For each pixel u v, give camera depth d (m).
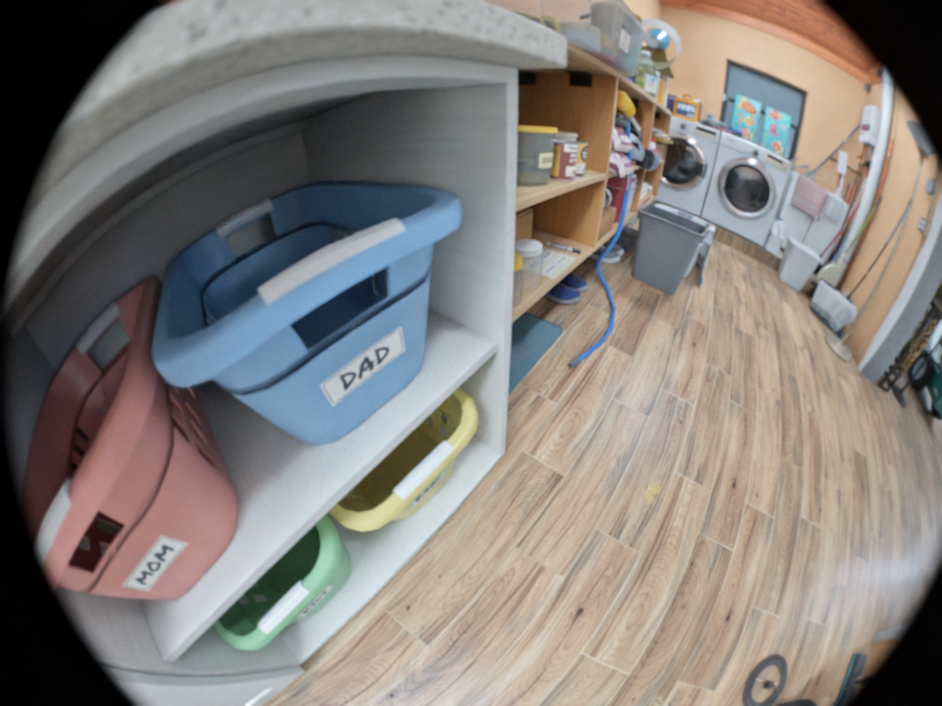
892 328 0.703
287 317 0.176
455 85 0.217
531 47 0.140
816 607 0.344
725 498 0.711
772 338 1.241
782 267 1.729
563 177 0.696
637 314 1.338
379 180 0.401
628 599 0.560
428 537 0.601
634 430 0.912
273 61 0.067
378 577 0.527
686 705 0.300
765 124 1.552
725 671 0.338
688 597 0.530
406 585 0.608
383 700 0.377
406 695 0.396
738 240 2.039
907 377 0.936
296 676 0.319
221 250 0.391
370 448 0.345
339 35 0.067
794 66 0.783
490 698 0.403
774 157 1.334
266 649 0.303
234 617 0.277
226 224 0.376
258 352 0.190
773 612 0.410
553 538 0.696
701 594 0.527
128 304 0.255
